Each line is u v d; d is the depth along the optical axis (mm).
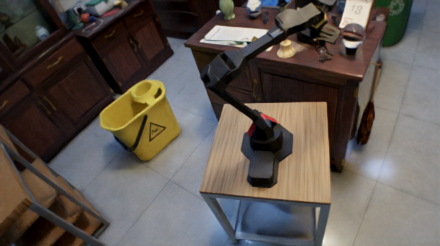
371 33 1107
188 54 2919
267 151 953
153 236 1574
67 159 2237
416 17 2416
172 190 1766
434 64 1947
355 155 1611
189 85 2523
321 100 1187
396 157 1528
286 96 1306
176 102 2395
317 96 1184
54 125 2181
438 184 1349
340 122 1213
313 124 1052
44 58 1946
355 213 1379
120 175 1966
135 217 1692
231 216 1545
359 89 1058
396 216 1308
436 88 1787
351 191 1466
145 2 2500
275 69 1212
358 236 1297
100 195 1883
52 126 2164
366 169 1530
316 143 988
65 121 2247
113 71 2459
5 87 1780
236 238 1385
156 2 2991
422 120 1646
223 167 1017
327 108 1201
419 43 2152
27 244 1433
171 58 2951
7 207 682
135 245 1559
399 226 1271
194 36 1465
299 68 1094
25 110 1948
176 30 3174
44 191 1390
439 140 1519
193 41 1428
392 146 1583
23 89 1881
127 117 2005
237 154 1043
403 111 1733
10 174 775
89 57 2246
